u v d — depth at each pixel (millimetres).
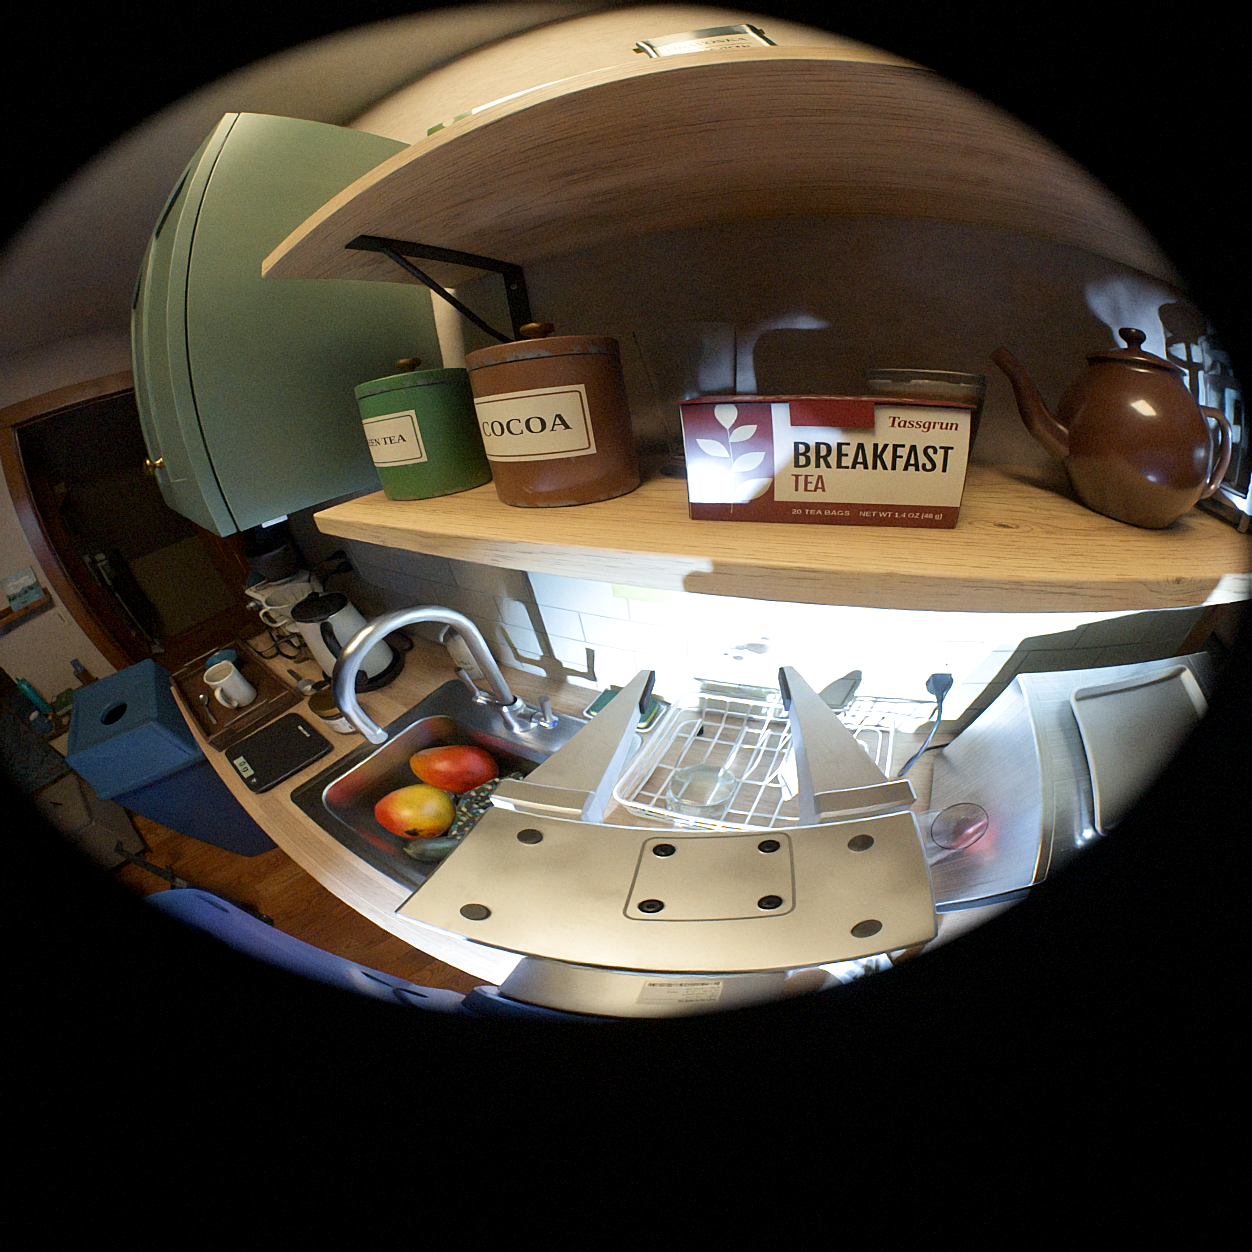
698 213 225
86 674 667
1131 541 73
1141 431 61
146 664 682
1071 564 83
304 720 517
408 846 301
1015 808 84
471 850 56
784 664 430
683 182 169
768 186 161
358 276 284
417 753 518
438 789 468
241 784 333
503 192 174
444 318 433
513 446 231
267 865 442
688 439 178
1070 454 120
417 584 725
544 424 220
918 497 142
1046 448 137
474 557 220
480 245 272
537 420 219
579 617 552
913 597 117
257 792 326
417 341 424
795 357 293
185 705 468
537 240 279
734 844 52
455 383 292
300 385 315
